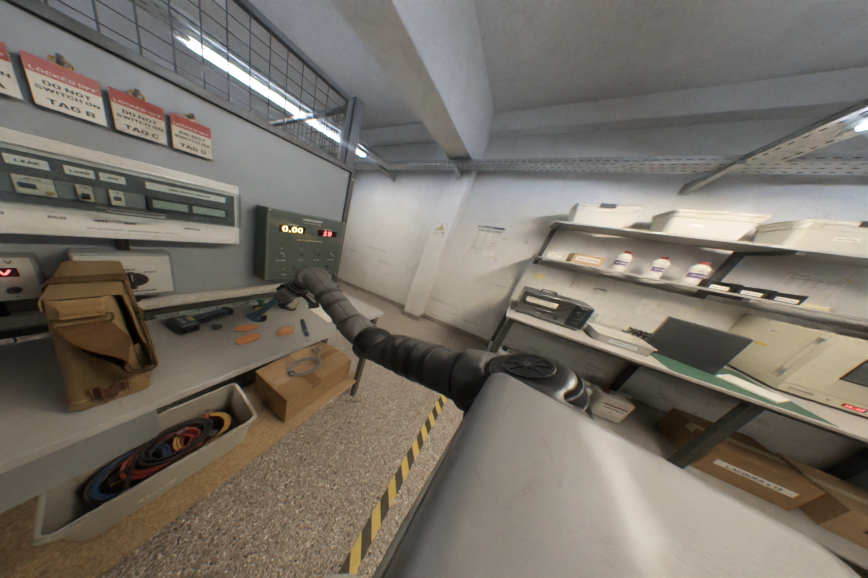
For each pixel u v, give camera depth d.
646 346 1.082
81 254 0.424
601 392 1.280
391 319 2.322
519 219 1.829
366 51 1.360
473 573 0.060
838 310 1.091
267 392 0.875
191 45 0.914
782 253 0.995
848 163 0.873
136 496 0.505
